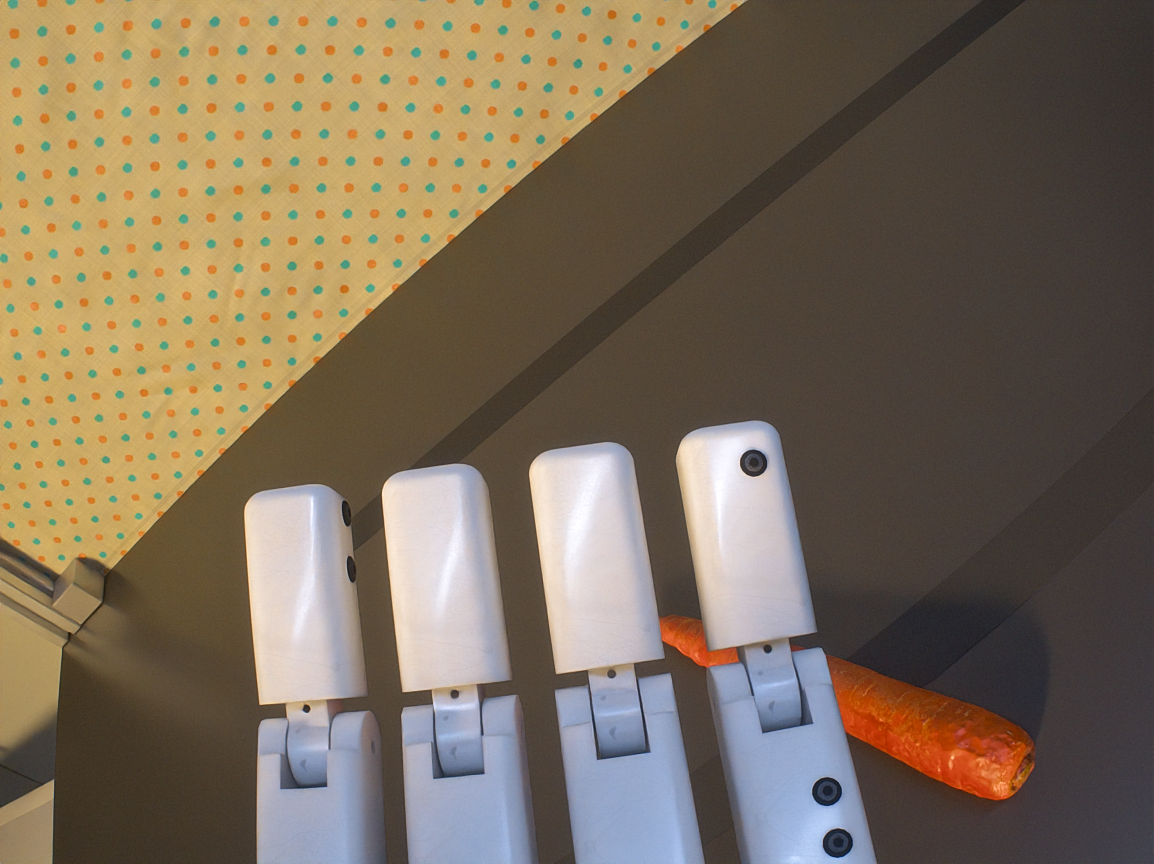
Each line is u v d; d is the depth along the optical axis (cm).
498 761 10.0
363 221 64.2
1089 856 21.4
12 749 103.9
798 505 35.6
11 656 95.3
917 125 44.4
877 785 27.0
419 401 56.8
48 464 64.8
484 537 11.1
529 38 60.5
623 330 48.7
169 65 52.1
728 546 10.8
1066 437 29.9
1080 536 27.5
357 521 53.1
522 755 10.4
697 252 48.9
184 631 58.5
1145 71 36.6
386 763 40.3
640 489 41.2
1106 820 21.7
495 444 49.5
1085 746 23.5
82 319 59.6
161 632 60.5
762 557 10.8
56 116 50.7
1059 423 30.4
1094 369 30.6
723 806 29.8
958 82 44.4
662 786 9.7
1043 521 28.7
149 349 63.2
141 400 65.3
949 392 34.2
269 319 65.8
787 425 38.3
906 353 36.6
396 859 36.5
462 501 11.1
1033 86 40.8
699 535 11.1
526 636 40.0
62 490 66.6
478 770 10.5
